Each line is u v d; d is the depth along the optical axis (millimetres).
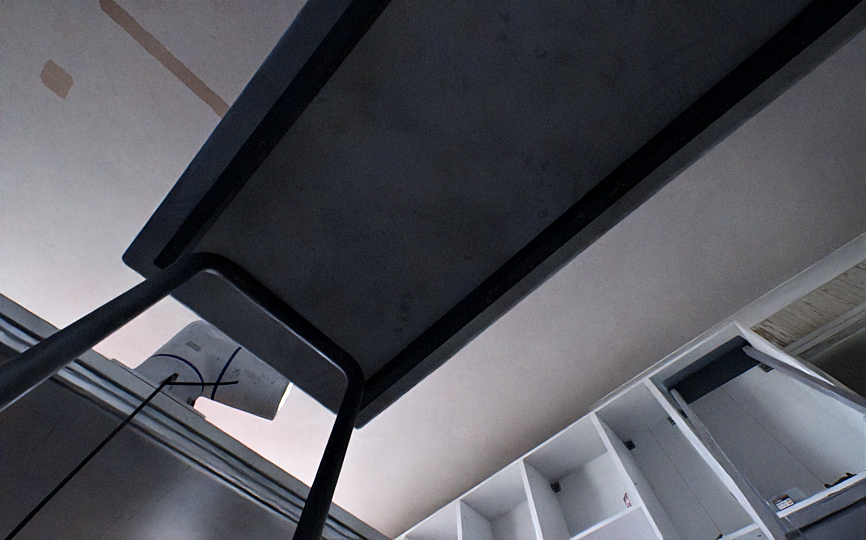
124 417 709
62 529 892
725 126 406
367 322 509
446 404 2735
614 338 2496
